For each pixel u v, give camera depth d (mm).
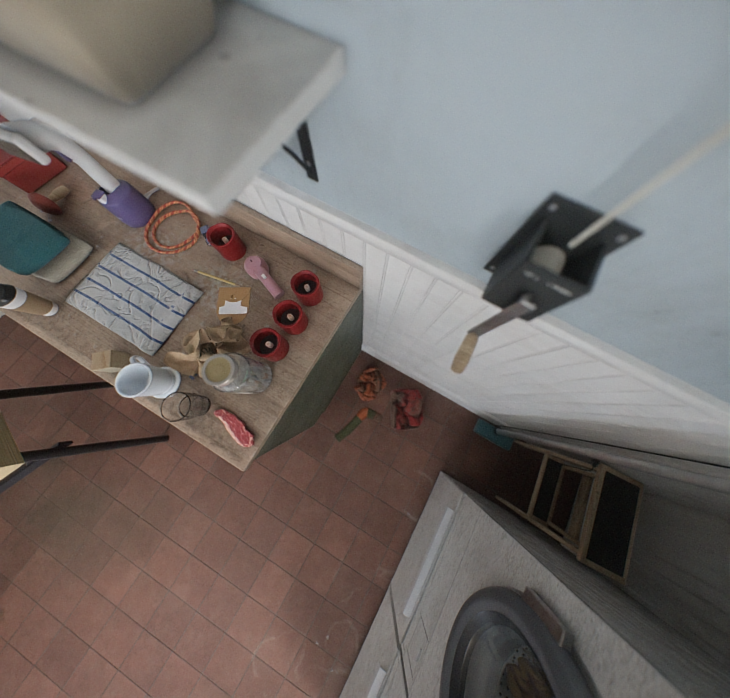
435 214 359
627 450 787
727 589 808
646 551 1032
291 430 850
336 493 1383
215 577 1273
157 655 1190
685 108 170
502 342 589
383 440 1459
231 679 1174
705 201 204
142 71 197
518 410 1023
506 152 246
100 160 797
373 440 1458
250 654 1199
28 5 140
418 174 317
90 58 169
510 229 318
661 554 986
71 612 1224
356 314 840
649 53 159
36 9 143
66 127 204
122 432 1438
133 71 192
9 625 1206
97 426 1443
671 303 295
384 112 272
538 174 249
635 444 713
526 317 340
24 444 1410
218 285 696
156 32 192
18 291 584
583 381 555
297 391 650
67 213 744
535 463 1446
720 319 282
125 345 647
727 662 743
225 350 603
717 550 866
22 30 164
